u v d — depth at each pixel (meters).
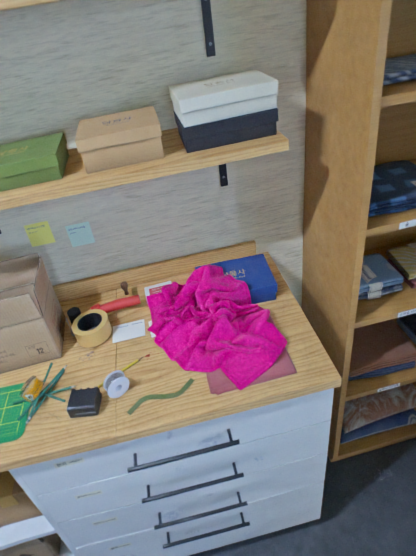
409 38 1.106
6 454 0.919
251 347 1.049
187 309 1.170
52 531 1.162
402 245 1.482
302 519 1.401
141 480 1.071
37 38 0.964
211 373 1.021
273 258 1.459
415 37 1.108
